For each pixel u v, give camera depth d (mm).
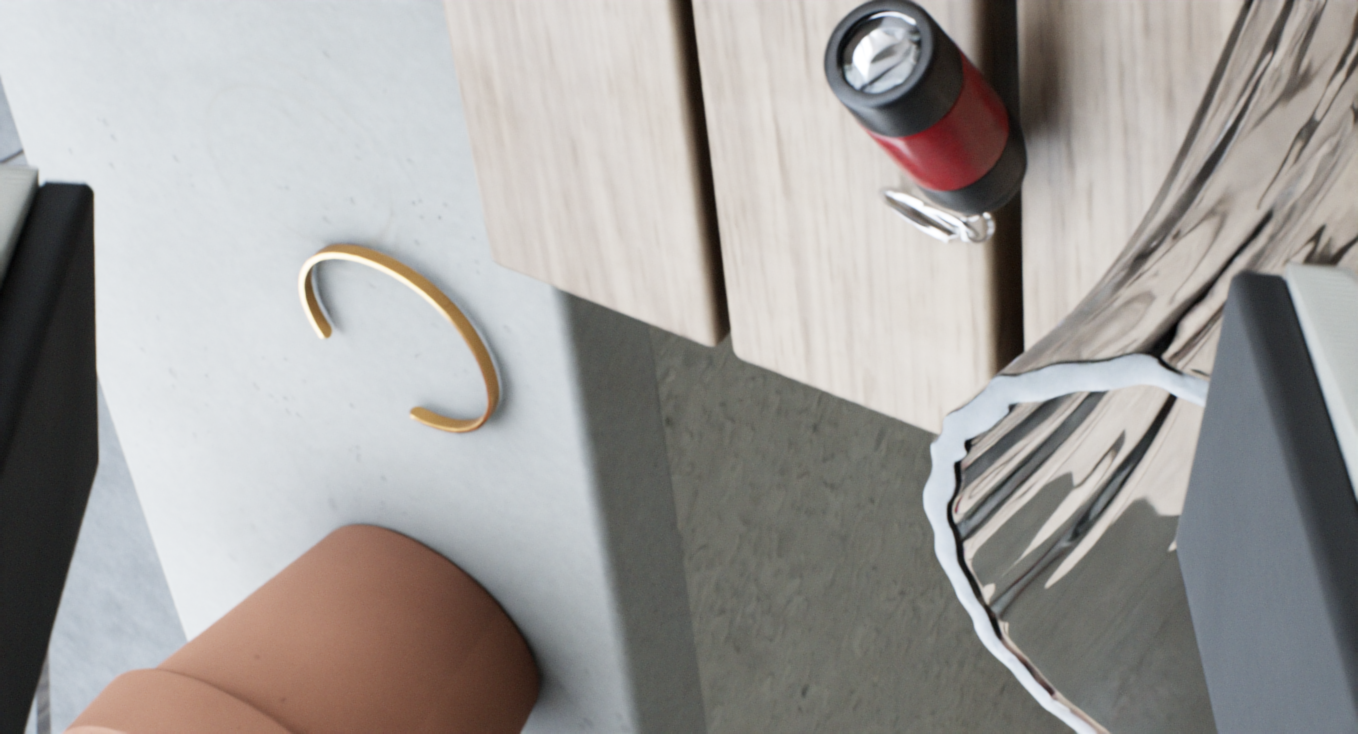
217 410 881
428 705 839
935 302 623
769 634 975
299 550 914
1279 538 95
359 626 841
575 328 755
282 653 831
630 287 678
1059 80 557
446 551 863
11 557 91
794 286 645
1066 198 578
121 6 759
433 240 756
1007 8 564
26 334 94
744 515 923
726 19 596
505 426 798
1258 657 97
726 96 613
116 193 826
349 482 867
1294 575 93
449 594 858
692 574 906
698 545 902
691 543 898
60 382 98
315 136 752
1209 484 105
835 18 578
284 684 823
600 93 635
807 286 643
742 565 936
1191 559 108
